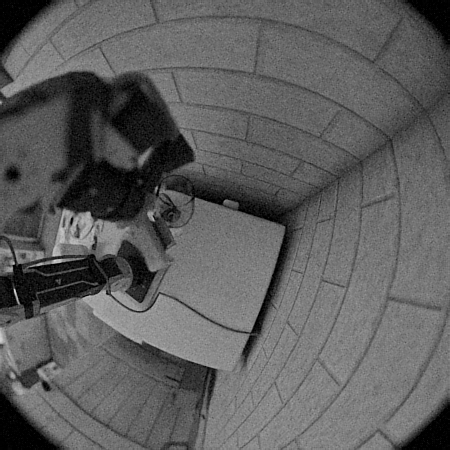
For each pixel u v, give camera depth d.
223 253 0.454
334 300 0.193
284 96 0.163
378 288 0.121
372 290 0.129
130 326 0.413
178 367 1.080
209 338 0.413
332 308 0.189
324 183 0.330
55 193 0.074
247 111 0.213
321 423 0.067
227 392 0.407
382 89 0.082
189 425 0.468
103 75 0.149
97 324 1.157
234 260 0.451
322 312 0.208
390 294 0.101
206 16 0.072
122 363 0.809
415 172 0.093
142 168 0.163
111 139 0.074
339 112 0.148
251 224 0.466
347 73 0.092
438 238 0.059
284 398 0.158
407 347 0.051
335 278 0.212
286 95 0.161
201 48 0.116
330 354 0.142
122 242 0.433
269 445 0.084
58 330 1.088
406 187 0.108
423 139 0.074
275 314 0.388
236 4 0.055
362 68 0.076
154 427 0.360
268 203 0.600
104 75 0.150
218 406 0.395
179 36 0.098
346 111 0.141
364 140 0.167
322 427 0.061
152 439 0.260
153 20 0.070
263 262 0.450
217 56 0.126
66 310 1.156
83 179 0.085
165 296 0.433
